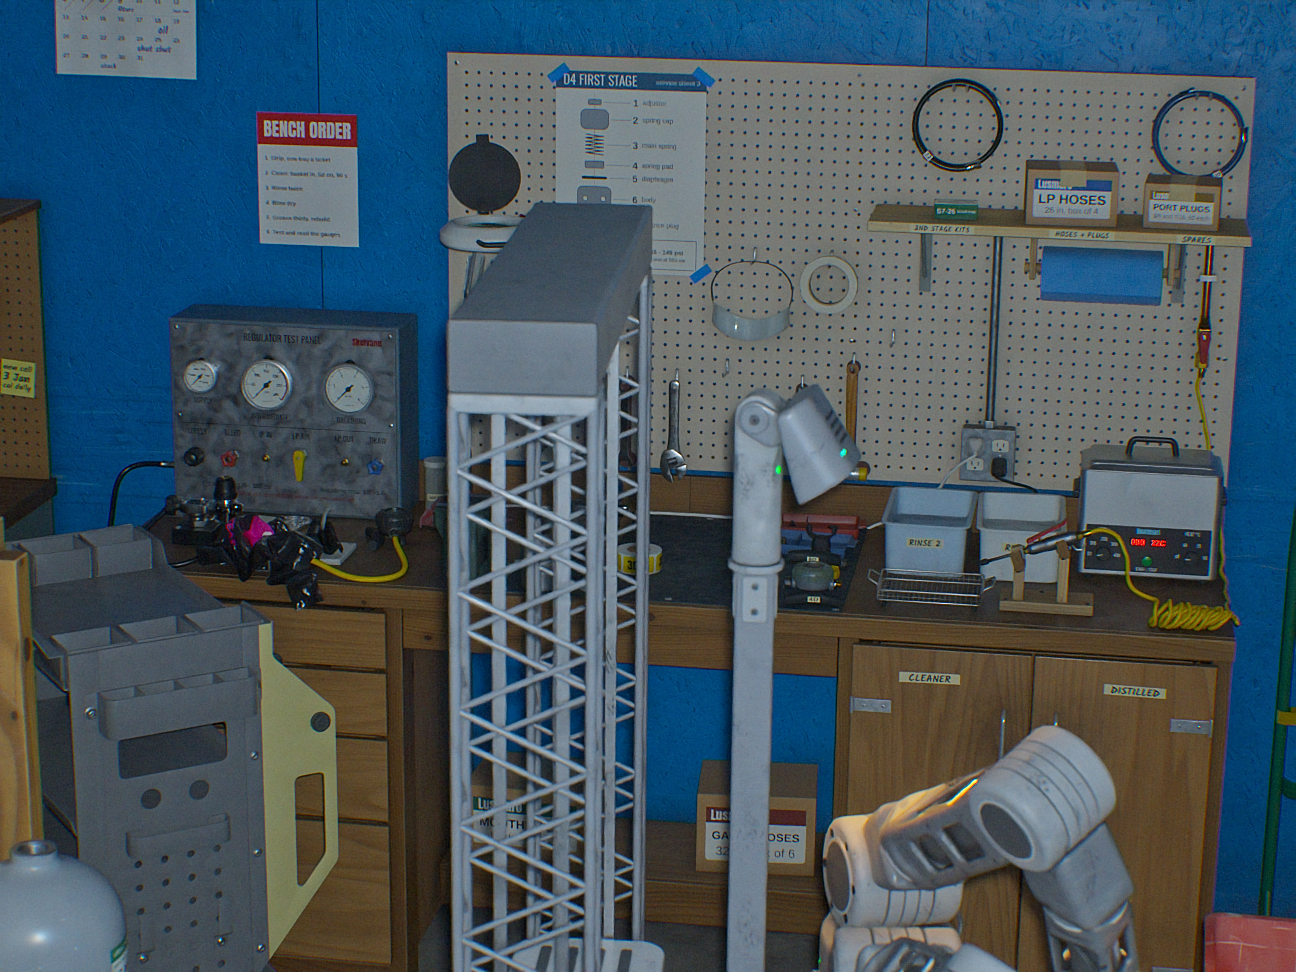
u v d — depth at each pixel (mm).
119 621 4427
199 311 5309
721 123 5115
